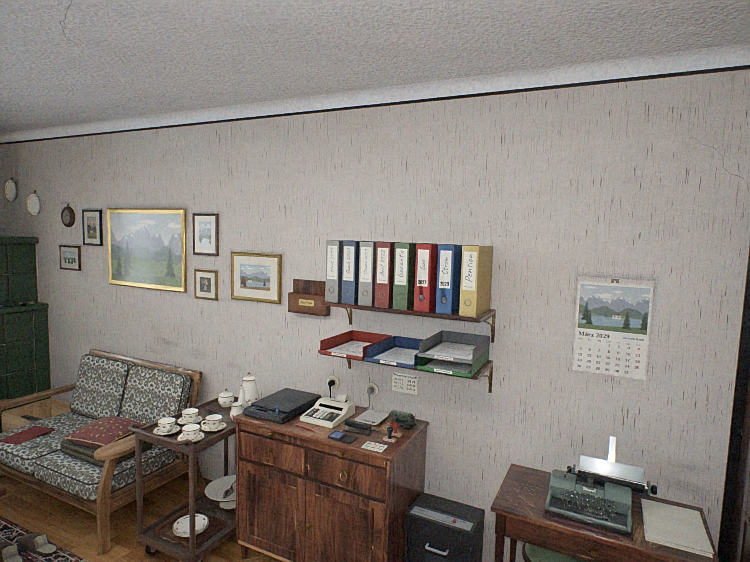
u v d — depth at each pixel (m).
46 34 1.933
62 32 1.908
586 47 1.907
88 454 2.826
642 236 2.086
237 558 2.668
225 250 3.164
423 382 2.602
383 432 2.426
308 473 2.391
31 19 1.795
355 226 2.715
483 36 1.830
